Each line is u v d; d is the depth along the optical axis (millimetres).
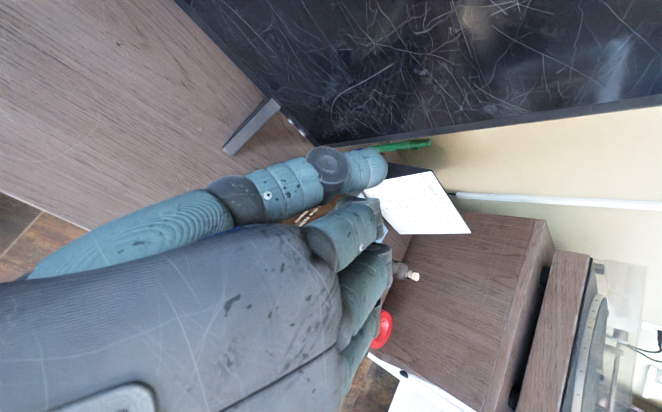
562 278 517
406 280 686
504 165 591
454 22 168
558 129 459
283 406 60
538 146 507
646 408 1790
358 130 315
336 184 92
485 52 174
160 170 326
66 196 276
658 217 512
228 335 52
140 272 51
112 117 293
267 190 81
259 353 55
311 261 65
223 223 69
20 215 645
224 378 52
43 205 266
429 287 637
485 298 550
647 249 597
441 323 576
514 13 149
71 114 273
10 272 642
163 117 323
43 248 674
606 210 559
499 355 485
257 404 56
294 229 69
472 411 1961
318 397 66
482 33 165
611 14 131
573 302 488
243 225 75
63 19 264
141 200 316
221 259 57
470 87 200
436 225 553
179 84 331
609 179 494
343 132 334
